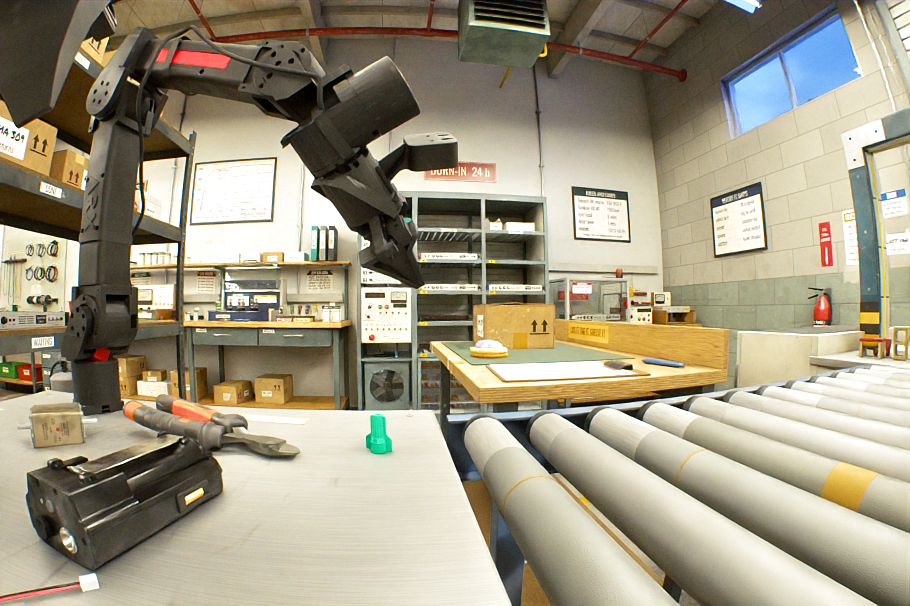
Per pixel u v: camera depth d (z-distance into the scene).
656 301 3.627
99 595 0.106
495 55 2.513
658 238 4.072
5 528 0.119
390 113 0.327
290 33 2.922
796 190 2.249
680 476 0.286
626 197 4.015
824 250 2.040
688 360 0.907
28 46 0.055
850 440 0.243
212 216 3.534
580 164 3.976
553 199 3.933
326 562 0.167
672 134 3.711
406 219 3.159
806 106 2.018
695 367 0.840
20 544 0.114
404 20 3.463
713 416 0.429
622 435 0.390
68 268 3.321
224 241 3.558
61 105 1.034
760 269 2.681
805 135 2.084
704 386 0.796
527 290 3.259
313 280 3.654
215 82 0.339
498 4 2.184
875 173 0.726
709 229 3.290
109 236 0.358
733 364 2.983
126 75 0.339
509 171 3.885
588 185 3.982
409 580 0.157
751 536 0.157
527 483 0.267
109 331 0.356
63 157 0.926
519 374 0.825
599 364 0.938
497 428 0.402
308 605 0.133
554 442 0.384
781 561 0.128
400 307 3.133
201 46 0.339
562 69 3.767
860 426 0.276
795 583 0.111
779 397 0.461
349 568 0.163
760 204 2.623
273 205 3.603
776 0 1.998
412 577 0.159
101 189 0.348
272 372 3.598
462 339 3.781
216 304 3.386
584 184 3.977
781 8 1.979
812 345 0.751
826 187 1.973
